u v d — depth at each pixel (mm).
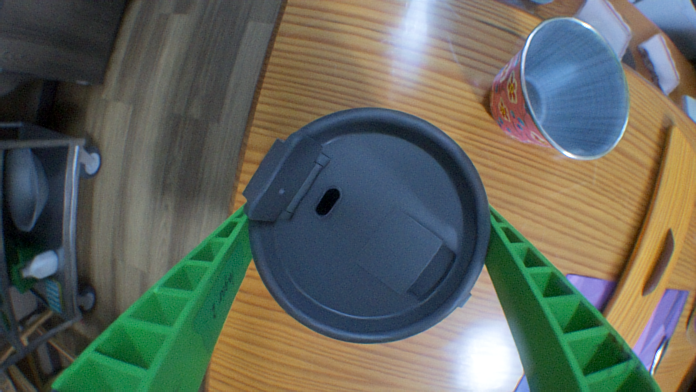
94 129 1037
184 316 74
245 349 284
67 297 898
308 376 282
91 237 1094
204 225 1043
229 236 109
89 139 1044
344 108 251
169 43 977
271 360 283
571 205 245
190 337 75
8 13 373
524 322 82
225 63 973
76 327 1174
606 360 60
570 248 250
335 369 279
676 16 391
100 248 1096
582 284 250
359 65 246
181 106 1000
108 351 64
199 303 81
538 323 74
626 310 232
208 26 961
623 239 244
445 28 237
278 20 246
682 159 210
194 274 96
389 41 242
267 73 252
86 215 1085
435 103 245
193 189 1031
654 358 252
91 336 1168
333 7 241
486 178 249
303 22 245
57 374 1142
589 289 250
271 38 249
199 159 1017
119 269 1098
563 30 155
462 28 235
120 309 1123
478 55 237
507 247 100
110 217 1073
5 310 592
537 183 246
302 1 242
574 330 75
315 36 245
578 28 147
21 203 837
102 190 1063
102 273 1110
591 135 173
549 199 246
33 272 776
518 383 269
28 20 488
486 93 241
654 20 519
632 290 230
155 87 999
